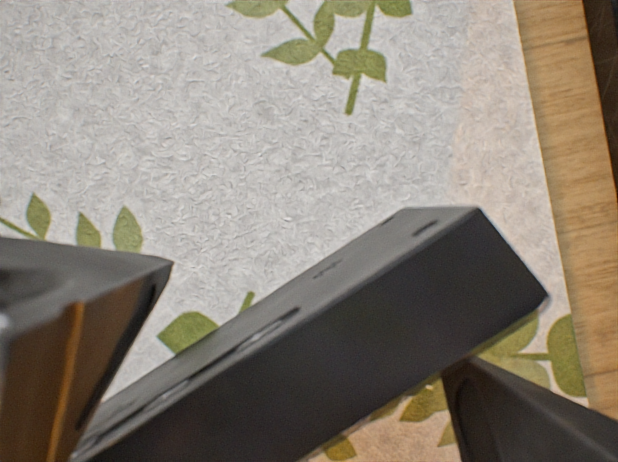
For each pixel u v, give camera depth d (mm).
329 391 70
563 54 129
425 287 70
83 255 73
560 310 130
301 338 70
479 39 126
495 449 78
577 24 129
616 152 127
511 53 127
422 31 126
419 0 126
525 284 69
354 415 70
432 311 69
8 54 127
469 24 126
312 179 129
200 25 127
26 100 128
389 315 70
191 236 130
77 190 129
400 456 132
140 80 128
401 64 127
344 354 70
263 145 128
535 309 69
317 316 70
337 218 129
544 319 130
